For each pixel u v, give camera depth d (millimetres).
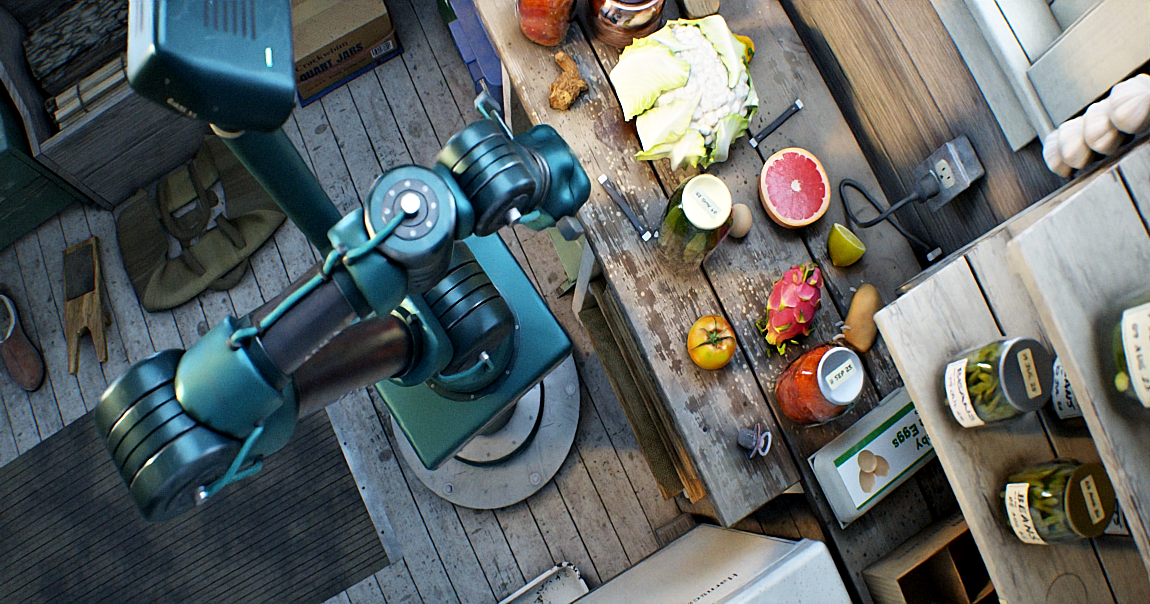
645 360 1191
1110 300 582
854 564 1133
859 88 1236
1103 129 665
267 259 2047
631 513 1990
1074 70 774
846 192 1236
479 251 1260
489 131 720
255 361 647
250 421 655
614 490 1998
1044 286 580
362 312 683
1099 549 826
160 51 481
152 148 1927
